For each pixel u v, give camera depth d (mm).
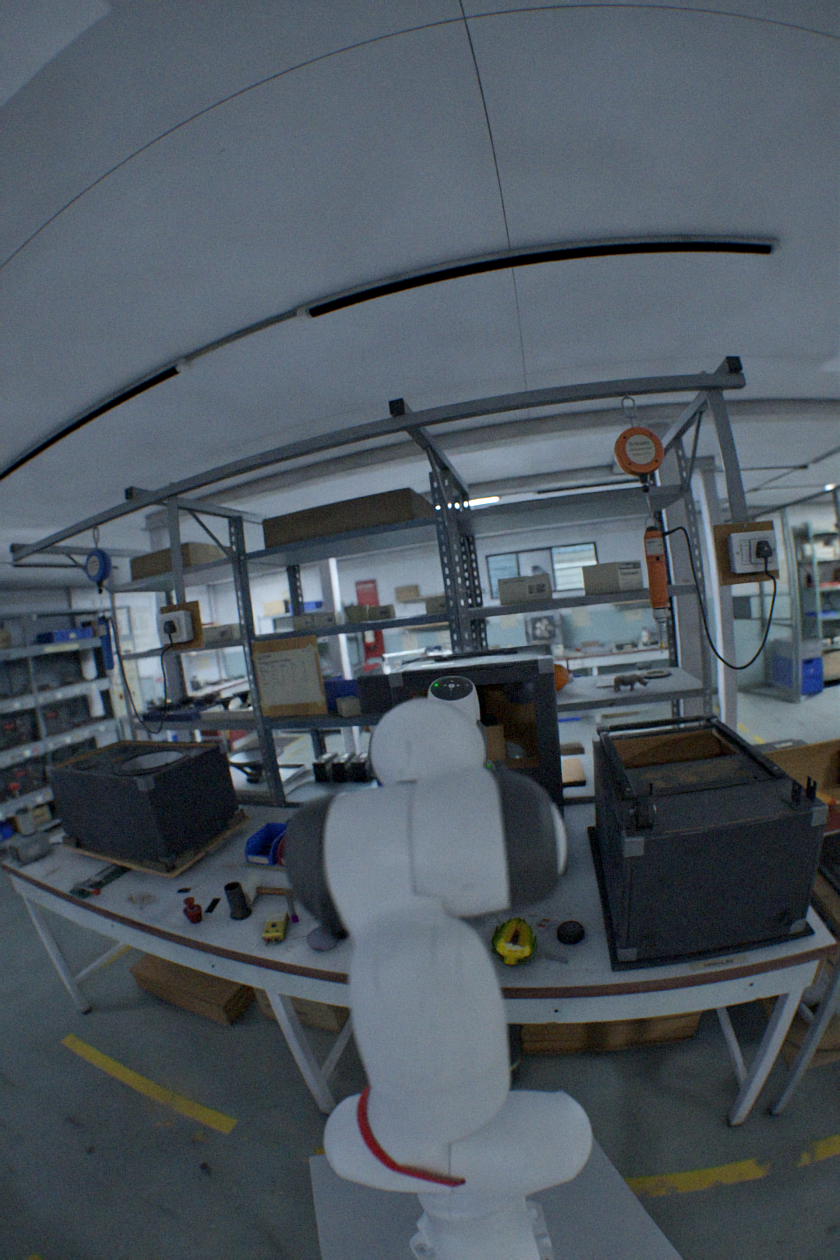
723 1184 490
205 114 354
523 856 285
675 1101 828
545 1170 219
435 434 1968
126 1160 655
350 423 1715
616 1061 1057
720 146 423
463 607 1580
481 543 5768
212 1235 473
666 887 710
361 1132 251
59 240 486
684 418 1191
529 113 425
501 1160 230
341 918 287
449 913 295
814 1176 376
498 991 254
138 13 154
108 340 836
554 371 1420
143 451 1546
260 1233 512
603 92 365
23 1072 861
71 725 3701
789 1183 397
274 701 1777
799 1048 705
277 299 874
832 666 4393
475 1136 252
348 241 723
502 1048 241
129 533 2727
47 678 3832
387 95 386
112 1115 817
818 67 184
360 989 234
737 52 222
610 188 585
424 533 1769
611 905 892
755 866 664
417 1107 214
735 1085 799
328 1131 273
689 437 2189
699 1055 969
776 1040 632
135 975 1514
